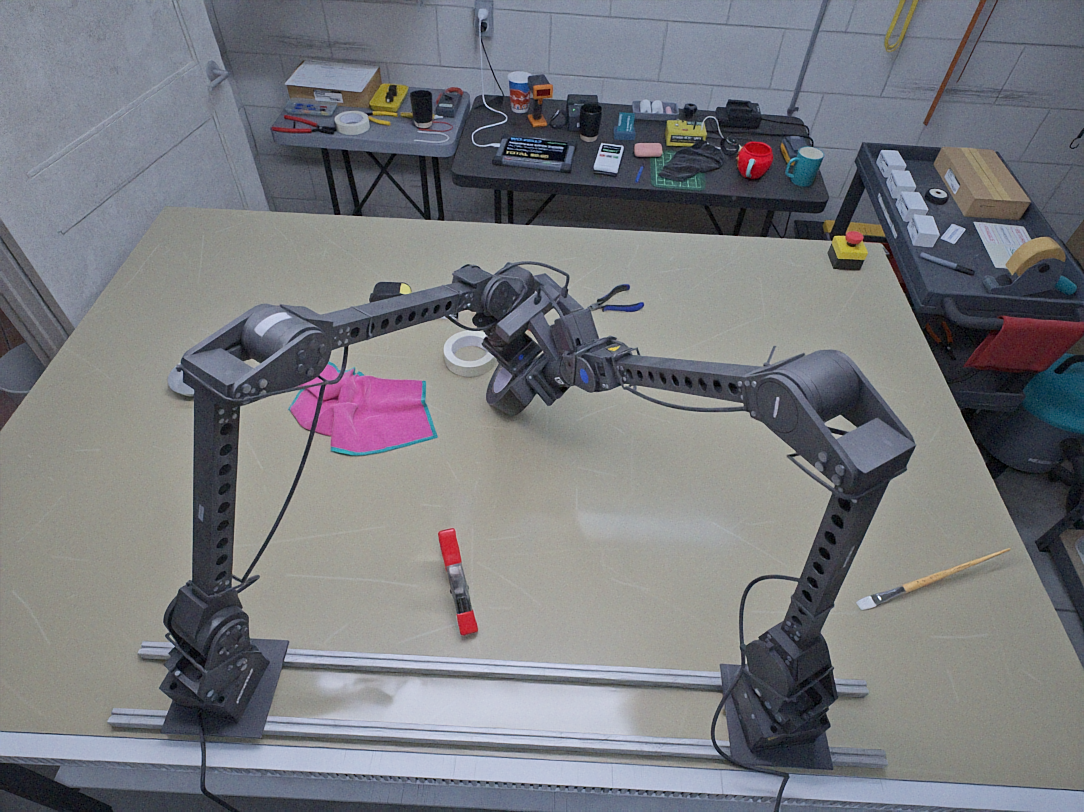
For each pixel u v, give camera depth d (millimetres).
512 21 2370
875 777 944
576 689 1009
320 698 989
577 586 1117
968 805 928
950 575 1153
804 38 2332
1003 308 1693
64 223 1707
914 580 1129
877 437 627
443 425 1331
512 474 1259
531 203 2911
